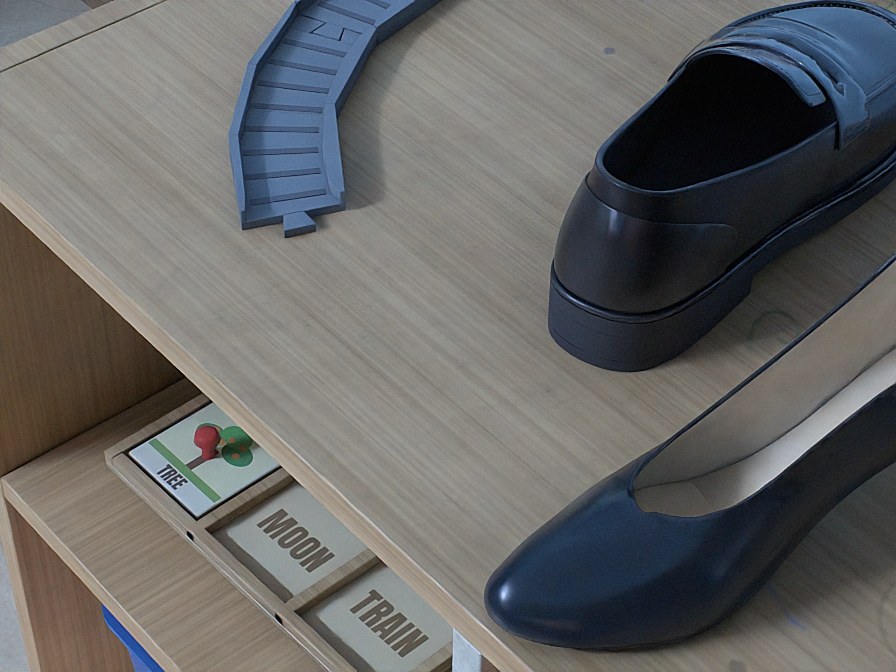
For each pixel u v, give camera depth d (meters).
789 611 0.785
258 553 1.152
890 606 0.787
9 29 2.105
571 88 1.030
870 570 0.800
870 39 0.984
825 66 0.934
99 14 1.075
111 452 1.197
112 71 1.038
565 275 0.864
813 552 0.807
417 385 0.874
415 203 0.963
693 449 0.811
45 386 1.186
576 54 1.051
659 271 0.846
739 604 0.774
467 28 1.068
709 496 0.812
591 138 1.000
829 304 0.913
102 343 1.199
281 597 1.129
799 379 0.799
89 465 1.207
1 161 0.984
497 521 0.817
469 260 0.933
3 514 1.230
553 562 0.759
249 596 1.130
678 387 0.874
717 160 0.953
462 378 0.877
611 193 0.833
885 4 1.086
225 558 1.139
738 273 0.895
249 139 0.990
